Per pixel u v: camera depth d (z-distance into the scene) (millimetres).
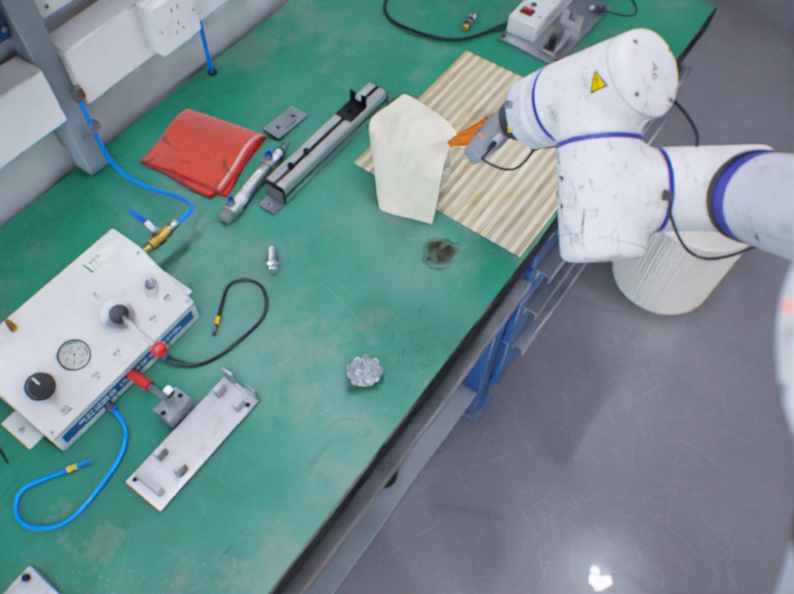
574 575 1661
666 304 1990
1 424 990
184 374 1031
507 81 1352
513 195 1206
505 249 1148
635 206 809
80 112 1134
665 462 1804
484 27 1436
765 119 2439
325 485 946
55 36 1056
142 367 1019
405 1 1478
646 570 1667
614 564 1674
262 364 1039
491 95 1332
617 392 1905
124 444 968
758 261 2129
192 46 1350
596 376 1930
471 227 1170
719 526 1720
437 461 1805
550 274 1369
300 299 1098
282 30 1429
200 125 1273
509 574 1662
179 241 1155
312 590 1513
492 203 1196
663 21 1447
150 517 924
